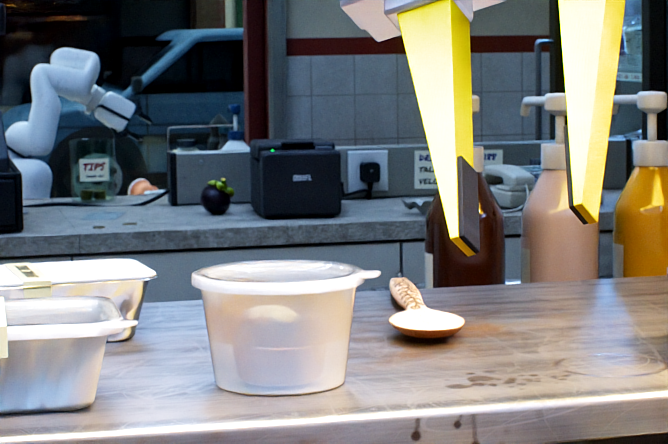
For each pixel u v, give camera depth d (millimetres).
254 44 5852
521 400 1137
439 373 1226
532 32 6025
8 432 1061
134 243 2990
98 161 3473
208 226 3047
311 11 5827
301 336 1149
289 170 3130
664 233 1782
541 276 1769
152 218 3188
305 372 1156
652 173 1795
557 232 1757
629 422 1148
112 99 5393
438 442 1116
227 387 1172
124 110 5405
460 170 586
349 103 5892
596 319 1438
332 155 3141
